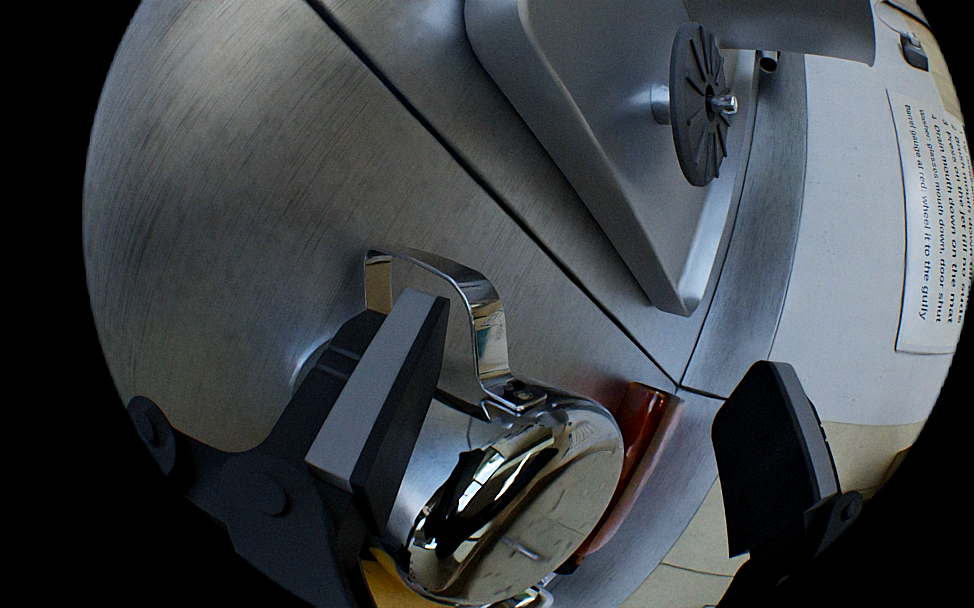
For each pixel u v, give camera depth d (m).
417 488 0.062
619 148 0.228
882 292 0.343
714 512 0.323
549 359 0.216
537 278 0.198
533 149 0.183
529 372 0.204
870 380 0.296
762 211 0.504
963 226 0.236
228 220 0.089
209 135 0.080
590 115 0.202
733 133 0.393
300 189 0.107
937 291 0.260
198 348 0.081
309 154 0.107
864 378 0.304
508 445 0.069
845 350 0.344
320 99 0.107
